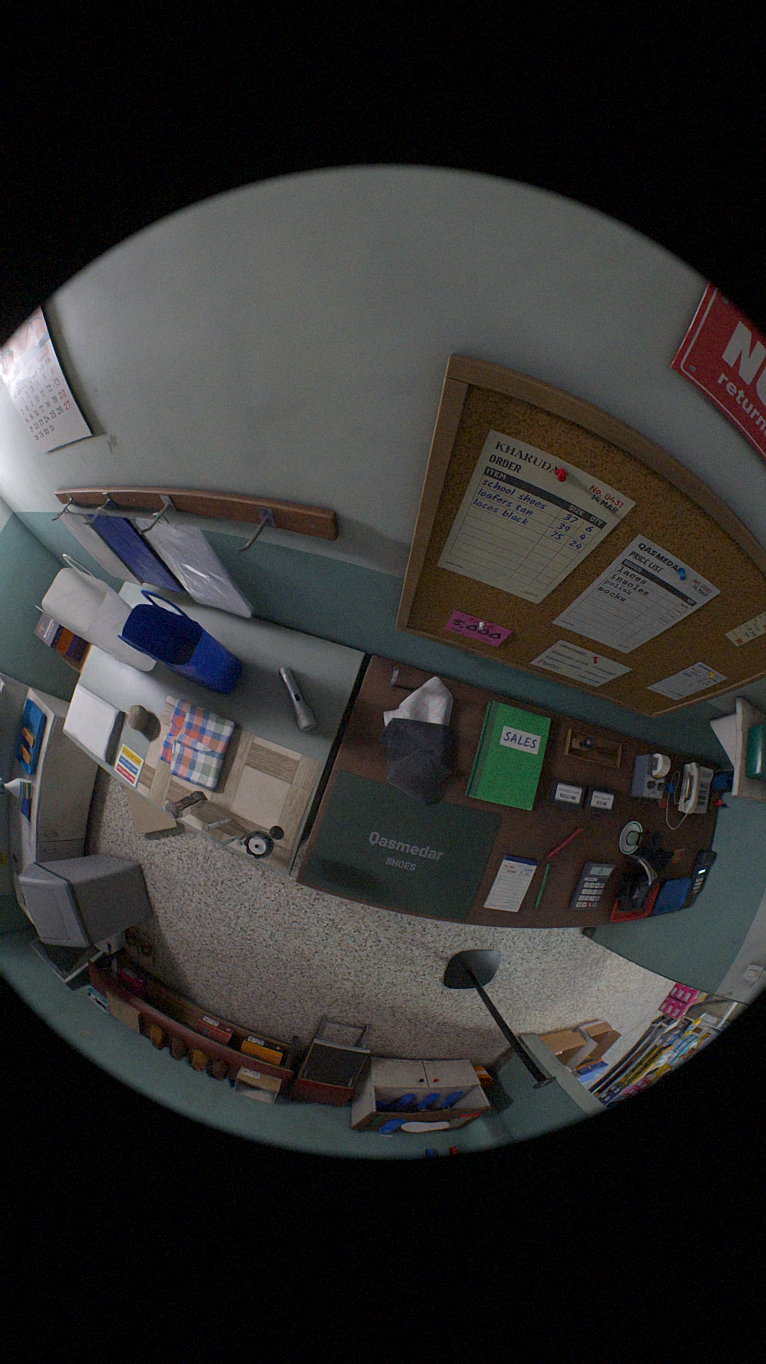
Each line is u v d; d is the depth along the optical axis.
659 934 0.678
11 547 0.634
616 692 0.554
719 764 0.769
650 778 0.703
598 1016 0.853
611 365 0.118
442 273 0.094
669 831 0.701
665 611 0.305
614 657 0.448
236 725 0.755
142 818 1.224
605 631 0.398
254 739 0.746
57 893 0.511
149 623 0.657
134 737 0.715
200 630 0.656
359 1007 1.016
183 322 0.130
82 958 0.597
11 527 0.588
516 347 0.141
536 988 1.055
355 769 0.743
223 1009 0.886
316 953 1.140
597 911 0.622
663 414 0.128
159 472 0.366
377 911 1.250
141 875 1.144
